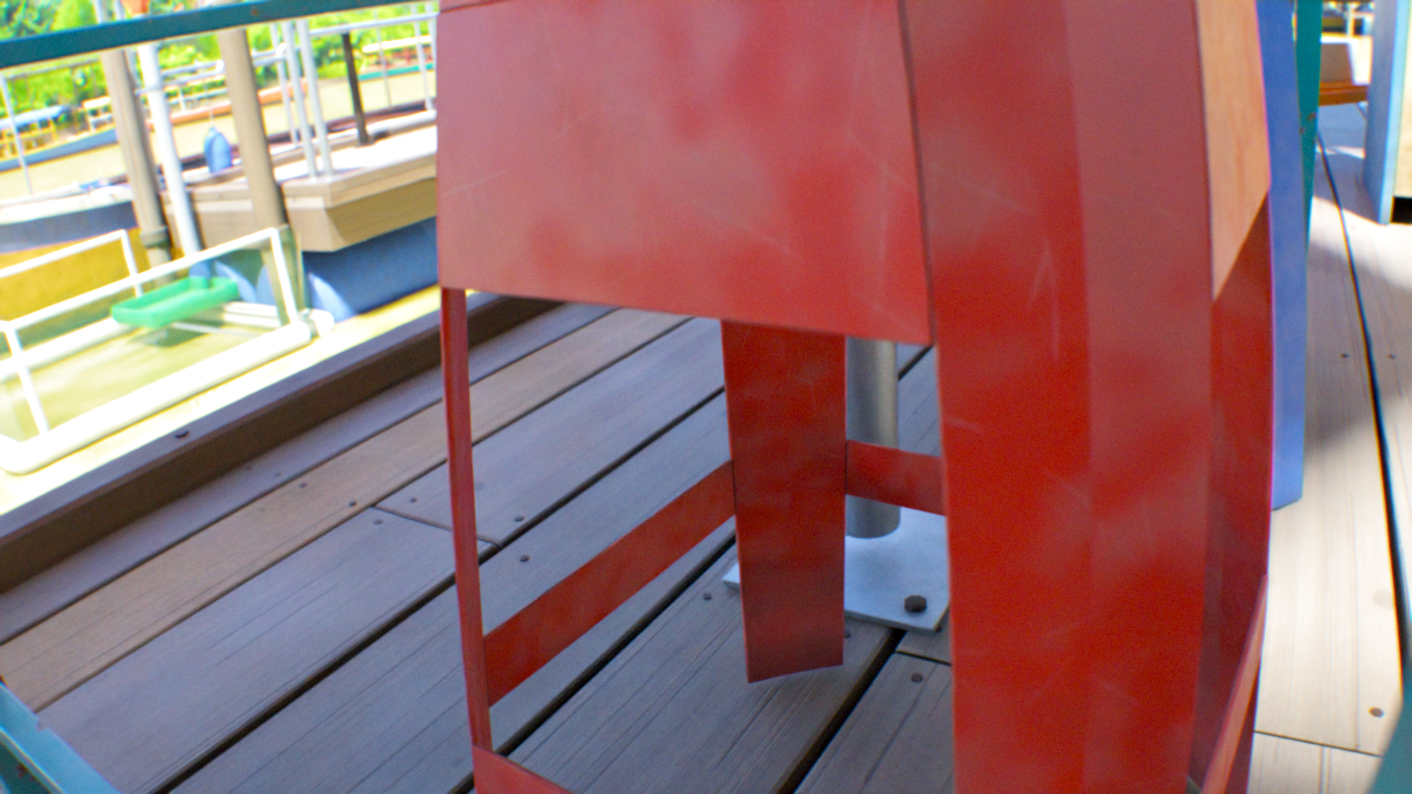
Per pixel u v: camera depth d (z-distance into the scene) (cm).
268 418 114.5
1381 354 106.6
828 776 57.5
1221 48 21.9
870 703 63.3
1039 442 20.5
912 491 55.6
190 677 71.7
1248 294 35.3
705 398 115.7
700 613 75.3
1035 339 19.9
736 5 20.2
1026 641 21.7
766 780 57.9
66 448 256.0
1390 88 152.9
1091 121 18.9
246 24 104.5
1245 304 35.8
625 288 24.3
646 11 21.6
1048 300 19.7
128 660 74.2
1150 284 20.0
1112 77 18.8
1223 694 46.1
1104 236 19.6
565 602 46.2
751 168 21.2
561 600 45.9
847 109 19.4
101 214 396.4
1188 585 22.2
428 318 141.4
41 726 43.3
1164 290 20.2
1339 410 94.5
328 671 72.5
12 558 87.6
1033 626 21.6
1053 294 19.7
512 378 128.4
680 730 63.0
